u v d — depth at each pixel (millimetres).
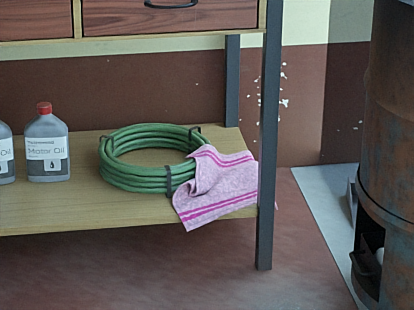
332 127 3425
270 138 2753
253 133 3389
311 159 3467
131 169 2886
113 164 2914
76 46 3160
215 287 2867
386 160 2460
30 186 2963
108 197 2914
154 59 3219
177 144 3142
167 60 3227
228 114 3276
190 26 2576
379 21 2389
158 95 3275
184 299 2818
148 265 2957
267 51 2639
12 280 2888
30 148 2930
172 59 3228
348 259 2998
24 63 3158
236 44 3173
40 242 3056
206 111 3327
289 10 3215
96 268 2942
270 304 2800
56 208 2860
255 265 2962
